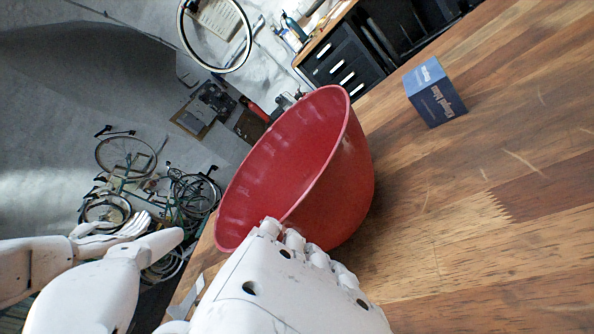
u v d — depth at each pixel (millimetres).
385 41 1638
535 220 183
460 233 218
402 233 262
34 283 364
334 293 87
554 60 249
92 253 440
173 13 1984
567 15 270
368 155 269
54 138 2689
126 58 2778
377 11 2137
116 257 86
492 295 176
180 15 1901
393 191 308
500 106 265
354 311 81
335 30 1647
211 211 4221
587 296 144
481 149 251
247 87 2731
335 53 1749
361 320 78
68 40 2113
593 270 148
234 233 339
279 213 424
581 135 193
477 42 359
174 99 3522
